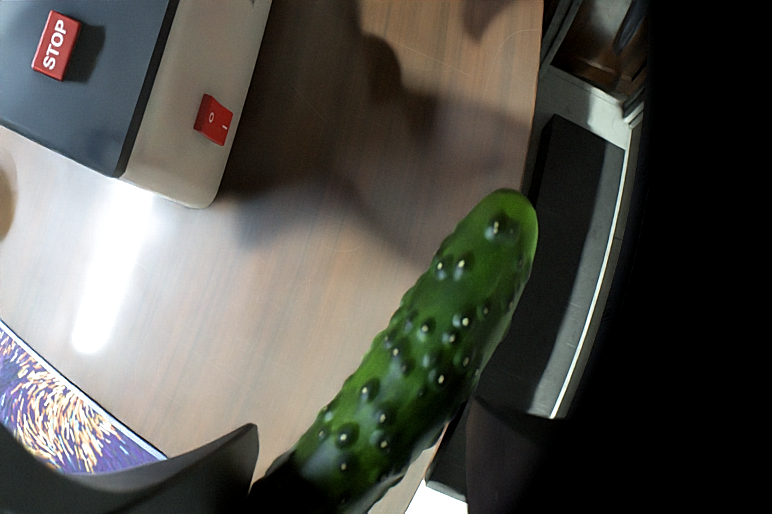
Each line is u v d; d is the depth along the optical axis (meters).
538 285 0.574
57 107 0.217
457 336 0.092
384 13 0.284
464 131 0.238
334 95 0.291
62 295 0.356
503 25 0.235
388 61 0.276
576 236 0.545
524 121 0.215
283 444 0.246
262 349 0.272
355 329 0.246
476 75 0.240
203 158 0.275
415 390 0.094
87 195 0.368
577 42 0.672
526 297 0.584
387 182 0.259
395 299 0.237
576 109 0.662
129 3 0.220
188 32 0.237
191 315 0.303
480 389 0.587
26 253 0.383
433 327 0.098
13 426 0.343
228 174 0.316
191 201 0.283
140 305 0.323
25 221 0.391
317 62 0.302
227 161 0.319
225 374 0.280
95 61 0.218
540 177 0.633
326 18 0.305
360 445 0.096
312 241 0.275
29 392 0.345
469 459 0.083
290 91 0.307
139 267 0.331
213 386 0.281
